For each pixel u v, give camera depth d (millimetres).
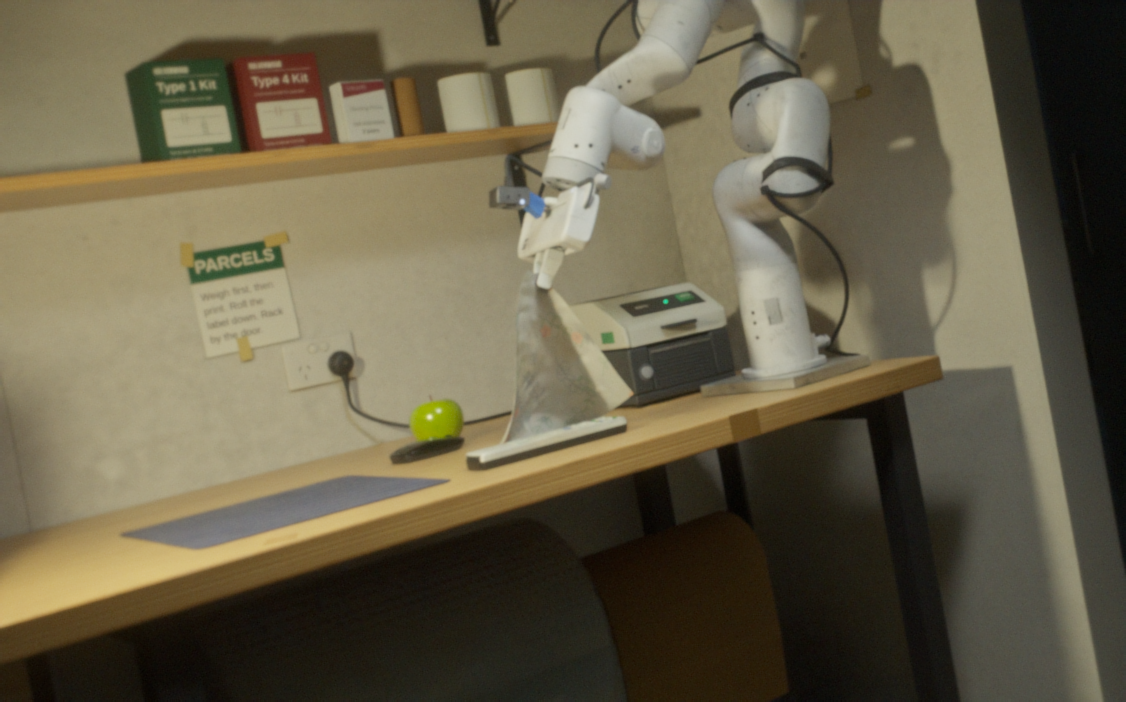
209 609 2103
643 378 2086
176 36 2160
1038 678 2209
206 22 2191
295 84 2103
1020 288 2119
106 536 1744
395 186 2363
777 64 2089
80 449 2013
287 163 2019
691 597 2107
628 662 2024
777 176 1976
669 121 2694
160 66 1980
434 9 2444
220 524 1642
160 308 2103
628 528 2585
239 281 2176
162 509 1926
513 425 1847
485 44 2501
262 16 2249
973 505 2257
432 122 2419
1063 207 8493
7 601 1378
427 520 1524
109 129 2084
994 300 2161
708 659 2112
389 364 2324
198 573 1368
